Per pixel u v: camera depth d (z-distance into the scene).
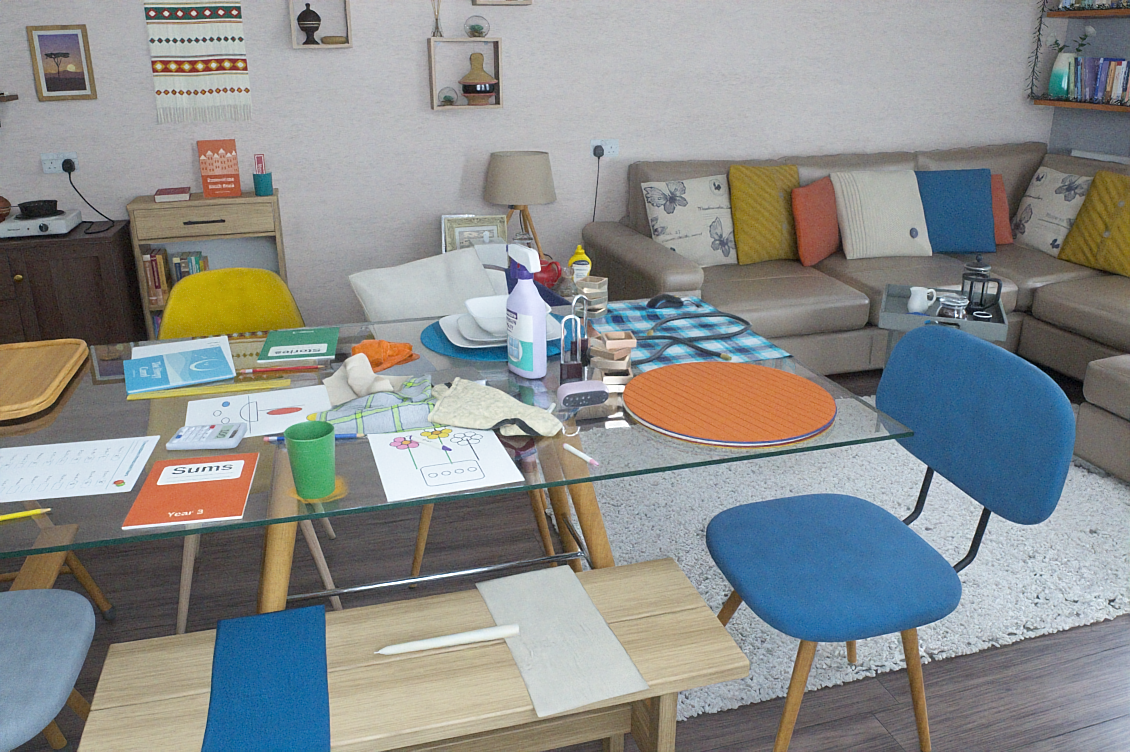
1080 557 2.398
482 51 3.933
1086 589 2.254
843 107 4.514
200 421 1.544
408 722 1.249
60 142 3.585
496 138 4.084
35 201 3.505
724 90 4.307
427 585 2.357
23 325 3.411
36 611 1.481
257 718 1.252
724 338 1.979
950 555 2.432
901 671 2.002
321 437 1.238
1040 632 2.105
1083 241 3.978
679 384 1.659
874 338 3.735
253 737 1.215
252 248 3.932
